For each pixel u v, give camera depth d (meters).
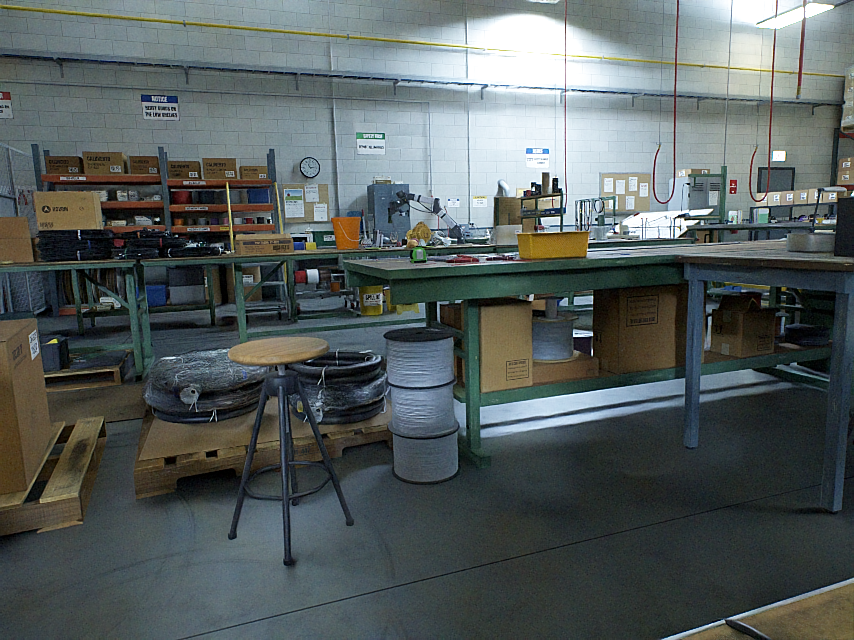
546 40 10.459
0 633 1.519
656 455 2.538
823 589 0.404
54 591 1.692
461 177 10.249
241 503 1.938
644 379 2.808
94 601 1.638
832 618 0.376
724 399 3.307
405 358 2.256
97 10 8.109
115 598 1.648
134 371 4.474
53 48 7.995
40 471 2.434
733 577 1.655
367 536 1.936
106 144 8.352
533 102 10.531
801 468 2.364
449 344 2.304
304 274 6.799
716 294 6.953
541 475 2.369
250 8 8.757
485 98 10.209
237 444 2.487
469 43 9.981
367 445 2.763
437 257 2.977
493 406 3.307
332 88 9.295
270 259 4.272
